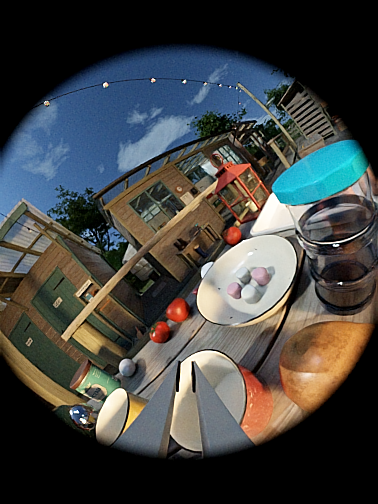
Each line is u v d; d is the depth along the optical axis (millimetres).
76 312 1764
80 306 1809
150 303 2946
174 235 2607
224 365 112
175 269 2539
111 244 21043
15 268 1208
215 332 202
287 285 147
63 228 1927
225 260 300
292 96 1794
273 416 50
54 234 1803
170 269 2477
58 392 236
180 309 279
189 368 109
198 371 67
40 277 1558
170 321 340
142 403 105
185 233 2701
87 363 205
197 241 2791
